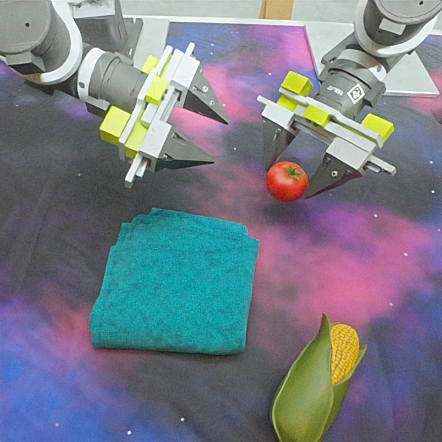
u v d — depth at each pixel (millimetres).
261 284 364
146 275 332
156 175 442
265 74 572
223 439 285
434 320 348
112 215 406
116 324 305
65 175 437
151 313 307
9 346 320
